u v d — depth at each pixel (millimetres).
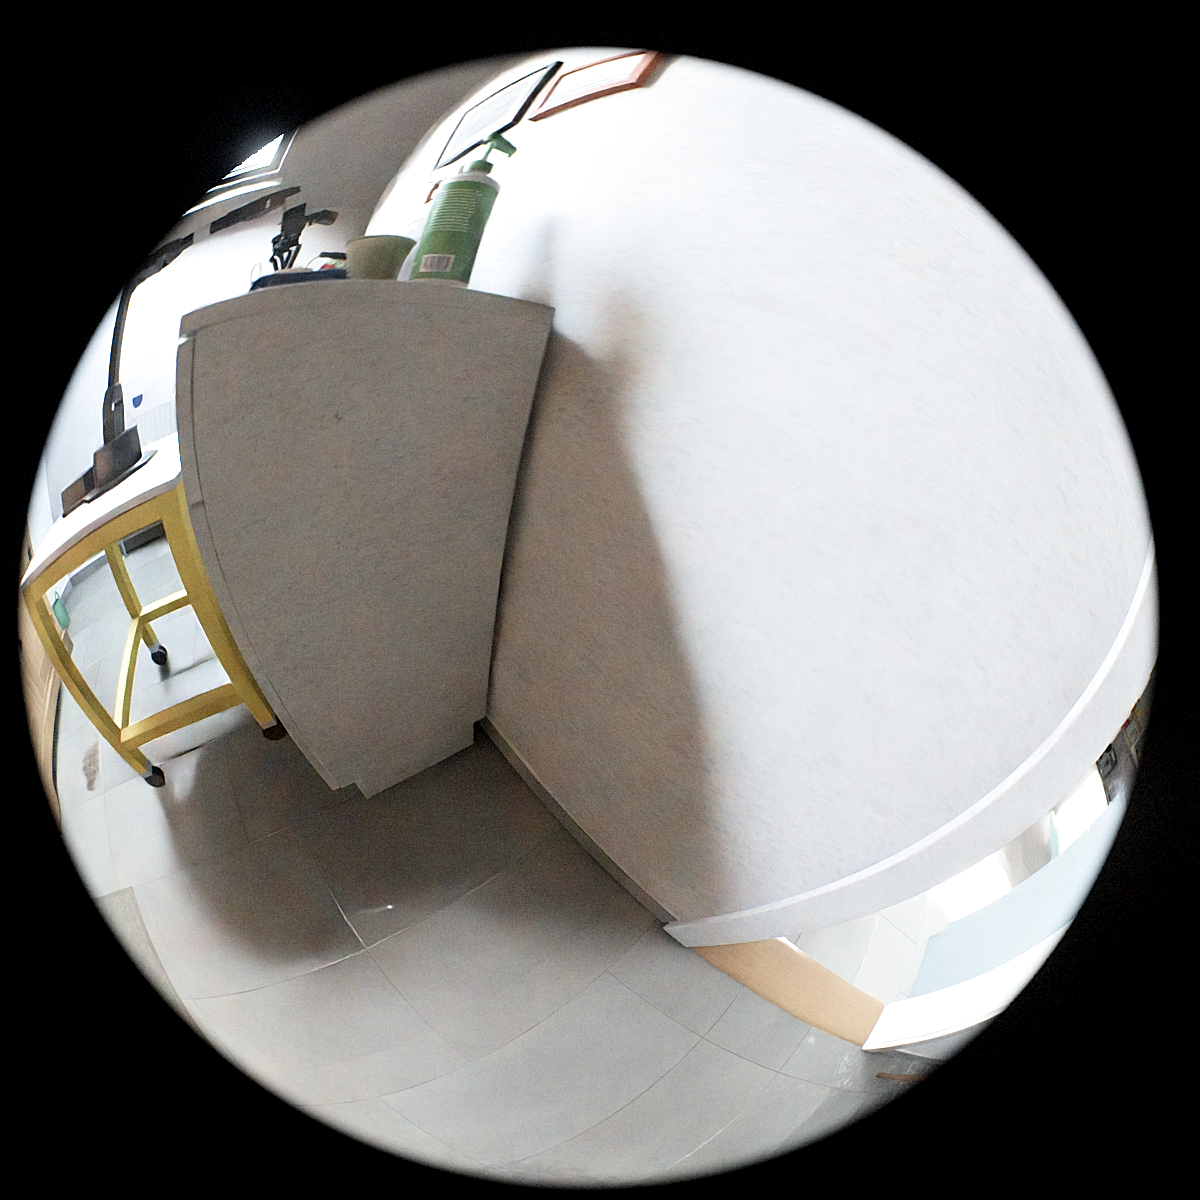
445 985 361
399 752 589
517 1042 295
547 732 608
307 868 430
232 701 452
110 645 390
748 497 255
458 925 468
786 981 424
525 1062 258
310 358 168
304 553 272
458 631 517
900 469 162
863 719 230
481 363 282
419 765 673
